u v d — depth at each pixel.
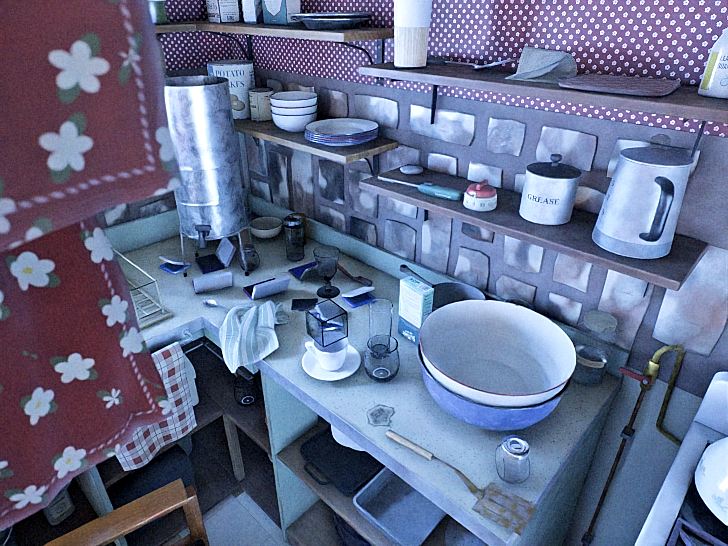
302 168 1.817
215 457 2.015
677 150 0.970
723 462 0.867
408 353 1.306
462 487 0.950
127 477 1.703
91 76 0.121
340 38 1.173
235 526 1.827
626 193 0.902
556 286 1.274
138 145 0.137
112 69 0.123
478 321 1.252
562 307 1.278
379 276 1.665
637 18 0.947
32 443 0.189
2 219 0.117
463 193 1.230
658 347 1.147
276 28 1.325
